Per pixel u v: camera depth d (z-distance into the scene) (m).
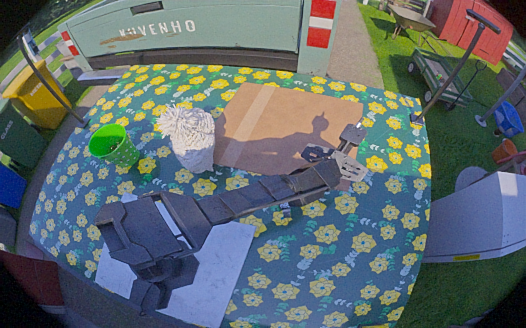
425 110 0.727
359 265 0.541
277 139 0.754
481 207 0.695
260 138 0.757
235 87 0.893
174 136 0.509
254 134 0.765
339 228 0.604
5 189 1.101
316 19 0.820
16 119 1.162
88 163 0.716
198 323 0.434
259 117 0.803
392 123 0.798
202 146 0.568
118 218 0.220
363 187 0.667
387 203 0.637
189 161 0.563
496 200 0.604
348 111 0.820
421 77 2.177
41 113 1.515
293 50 1.055
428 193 0.648
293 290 0.509
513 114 1.736
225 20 0.907
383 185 0.669
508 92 1.266
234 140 0.754
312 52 1.042
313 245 0.580
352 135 0.468
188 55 1.196
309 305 0.481
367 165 0.706
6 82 1.099
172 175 0.693
